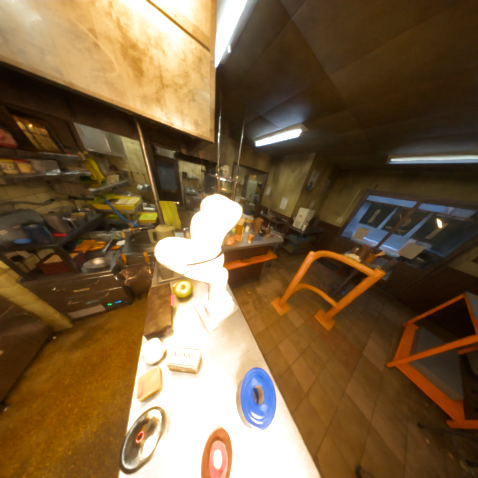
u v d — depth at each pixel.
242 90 1.119
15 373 0.740
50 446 0.646
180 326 0.494
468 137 1.074
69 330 1.062
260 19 0.616
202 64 0.481
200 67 0.482
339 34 0.606
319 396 1.010
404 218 2.197
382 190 2.376
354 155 1.971
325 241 3.447
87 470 0.615
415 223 2.132
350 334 1.555
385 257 2.494
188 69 0.470
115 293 1.137
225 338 0.488
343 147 1.782
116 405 0.790
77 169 1.076
